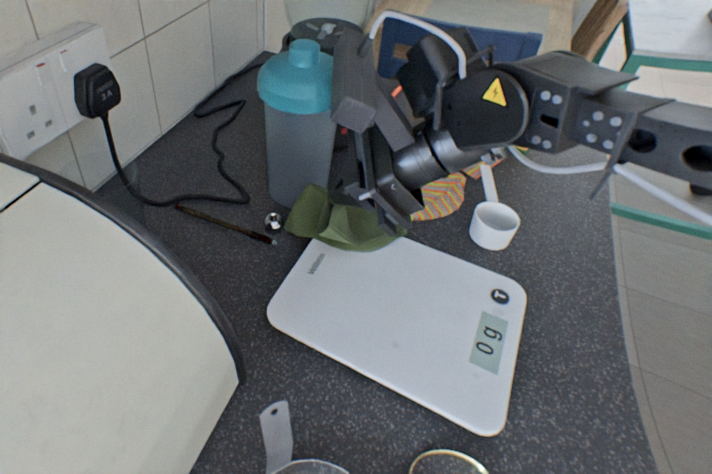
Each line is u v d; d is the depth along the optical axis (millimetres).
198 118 758
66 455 277
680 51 1322
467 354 430
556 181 645
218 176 648
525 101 331
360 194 469
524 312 485
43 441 272
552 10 1580
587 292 505
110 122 615
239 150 694
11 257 318
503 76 340
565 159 683
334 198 513
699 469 1250
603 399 422
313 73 493
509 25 1478
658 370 1408
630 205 1927
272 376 431
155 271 353
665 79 2727
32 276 313
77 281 322
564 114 319
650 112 294
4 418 266
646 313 1545
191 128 736
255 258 537
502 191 628
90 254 336
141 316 333
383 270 503
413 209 467
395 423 401
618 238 1787
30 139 470
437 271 503
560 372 438
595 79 318
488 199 569
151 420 321
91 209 359
